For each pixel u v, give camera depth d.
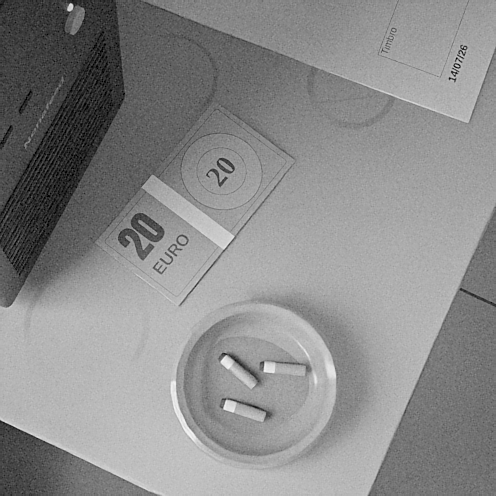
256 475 0.725
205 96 0.781
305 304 0.753
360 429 0.737
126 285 0.747
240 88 0.784
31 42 0.501
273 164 0.771
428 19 0.804
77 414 0.726
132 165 0.766
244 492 0.723
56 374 0.730
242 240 0.760
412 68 0.795
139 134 0.771
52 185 0.670
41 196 0.656
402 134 0.786
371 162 0.779
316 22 0.798
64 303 0.741
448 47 0.801
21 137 0.557
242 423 0.723
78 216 0.755
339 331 0.751
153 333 0.741
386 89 0.790
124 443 0.724
